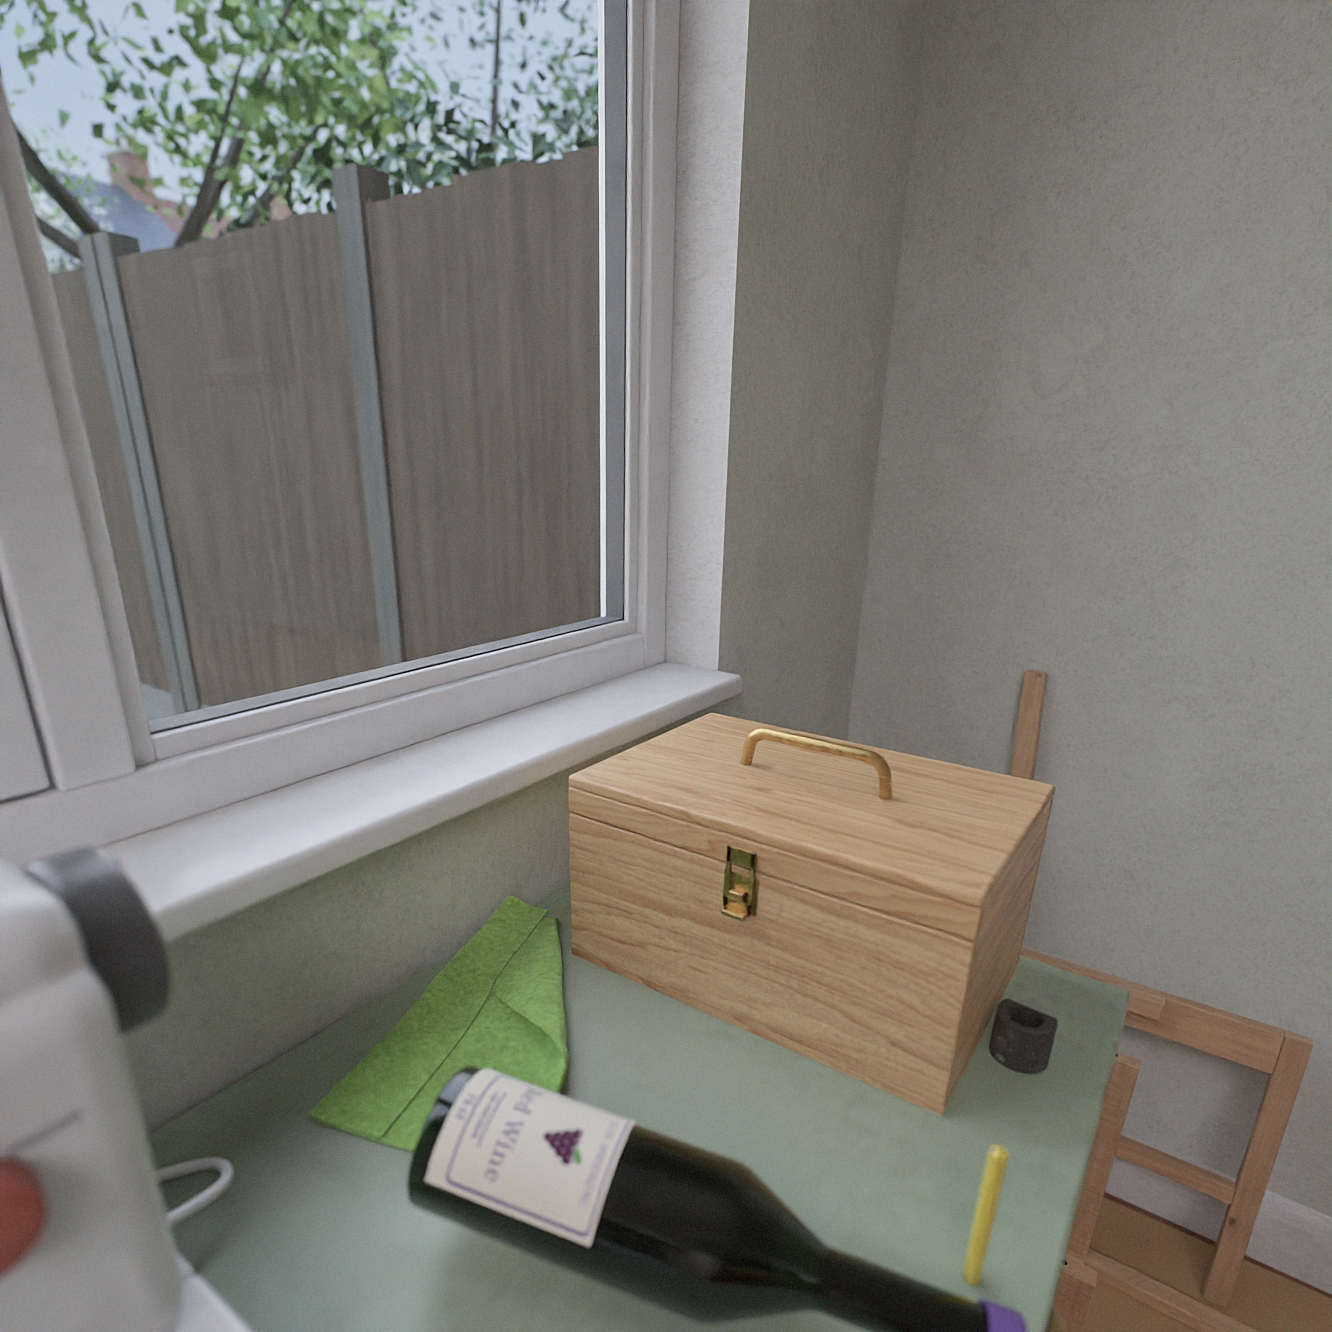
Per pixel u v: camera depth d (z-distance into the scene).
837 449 1.139
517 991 0.643
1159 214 0.994
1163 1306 1.168
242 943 0.551
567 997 0.657
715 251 0.854
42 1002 0.258
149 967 0.305
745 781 0.647
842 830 0.565
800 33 0.849
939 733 1.329
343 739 0.671
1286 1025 1.159
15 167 0.441
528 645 0.846
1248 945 1.158
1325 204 0.914
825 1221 0.466
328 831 0.563
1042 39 1.013
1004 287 1.104
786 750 0.717
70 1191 0.272
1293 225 0.932
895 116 1.062
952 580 1.250
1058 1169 0.503
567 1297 0.422
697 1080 0.571
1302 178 0.918
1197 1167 1.187
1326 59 0.886
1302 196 0.922
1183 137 0.964
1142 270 1.017
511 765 0.688
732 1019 0.626
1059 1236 0.460
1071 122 1.018
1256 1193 1.134
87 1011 0.268
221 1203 0.472
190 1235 0.453
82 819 0.523
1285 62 0.903
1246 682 1.073
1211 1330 1.138
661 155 0.828
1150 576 1.101
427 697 0.734
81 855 0.312
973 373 1.154
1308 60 0.893
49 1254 0.272
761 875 0.573
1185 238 0.986
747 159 0.821
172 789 0.566
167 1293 0.314
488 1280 0.430
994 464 1.171
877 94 1.010
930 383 1.190
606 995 0.660
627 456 0.912
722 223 0.842
